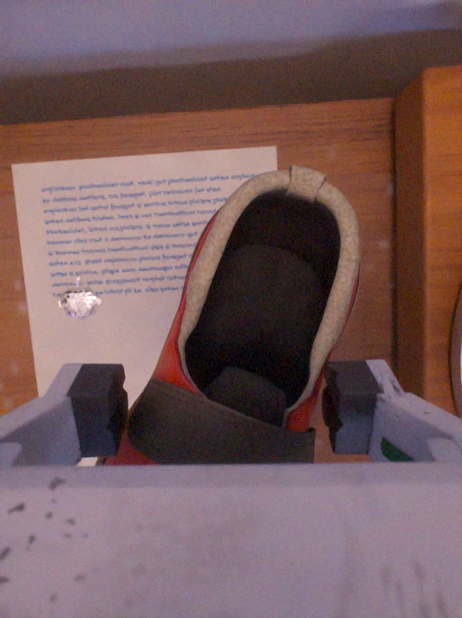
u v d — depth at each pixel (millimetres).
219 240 123
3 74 393
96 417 107
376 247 371
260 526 61
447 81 282
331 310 123
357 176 363
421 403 100
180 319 126
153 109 516
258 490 67
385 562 56
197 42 356
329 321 124
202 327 149
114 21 316
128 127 363
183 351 118
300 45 372
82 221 374
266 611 51
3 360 394
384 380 109
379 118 357
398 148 333
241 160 364
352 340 382
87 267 380
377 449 108
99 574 55
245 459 99
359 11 322
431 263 297
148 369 390
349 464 73
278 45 370
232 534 60
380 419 105
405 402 100
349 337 382
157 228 373
